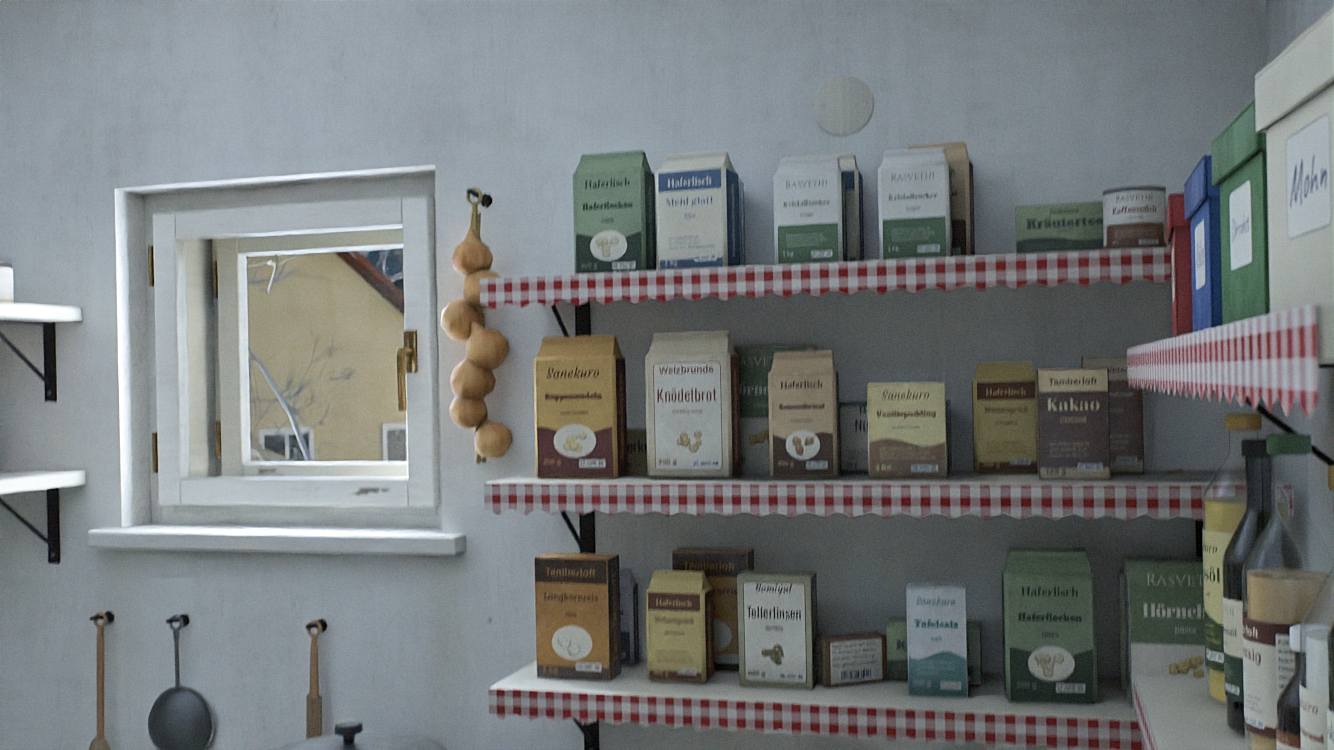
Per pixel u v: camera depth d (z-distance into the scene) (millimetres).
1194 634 1564
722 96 1890
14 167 2248
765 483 1653
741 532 1887
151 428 2262
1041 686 1610
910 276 1597
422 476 2082
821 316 1851
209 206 2226
